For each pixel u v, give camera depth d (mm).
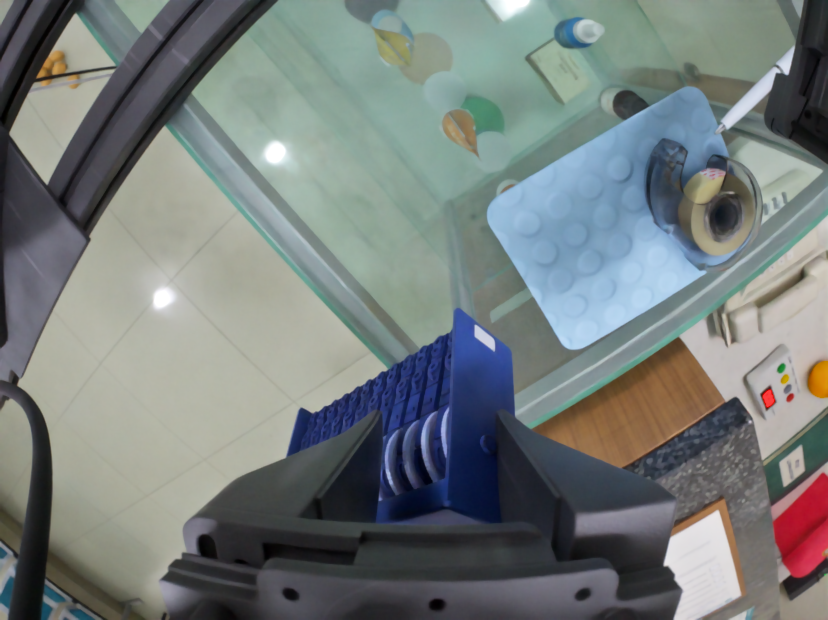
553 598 52
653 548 69
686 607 385
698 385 309
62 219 246
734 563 345
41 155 1215
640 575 57
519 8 585
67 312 1497
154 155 1237
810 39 87
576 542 70
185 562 61
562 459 97
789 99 100
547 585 52
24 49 199
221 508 71
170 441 1769
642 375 359
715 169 260
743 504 297
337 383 1585
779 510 832
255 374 1580
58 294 271
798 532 752
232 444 1747
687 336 595
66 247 254
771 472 724
